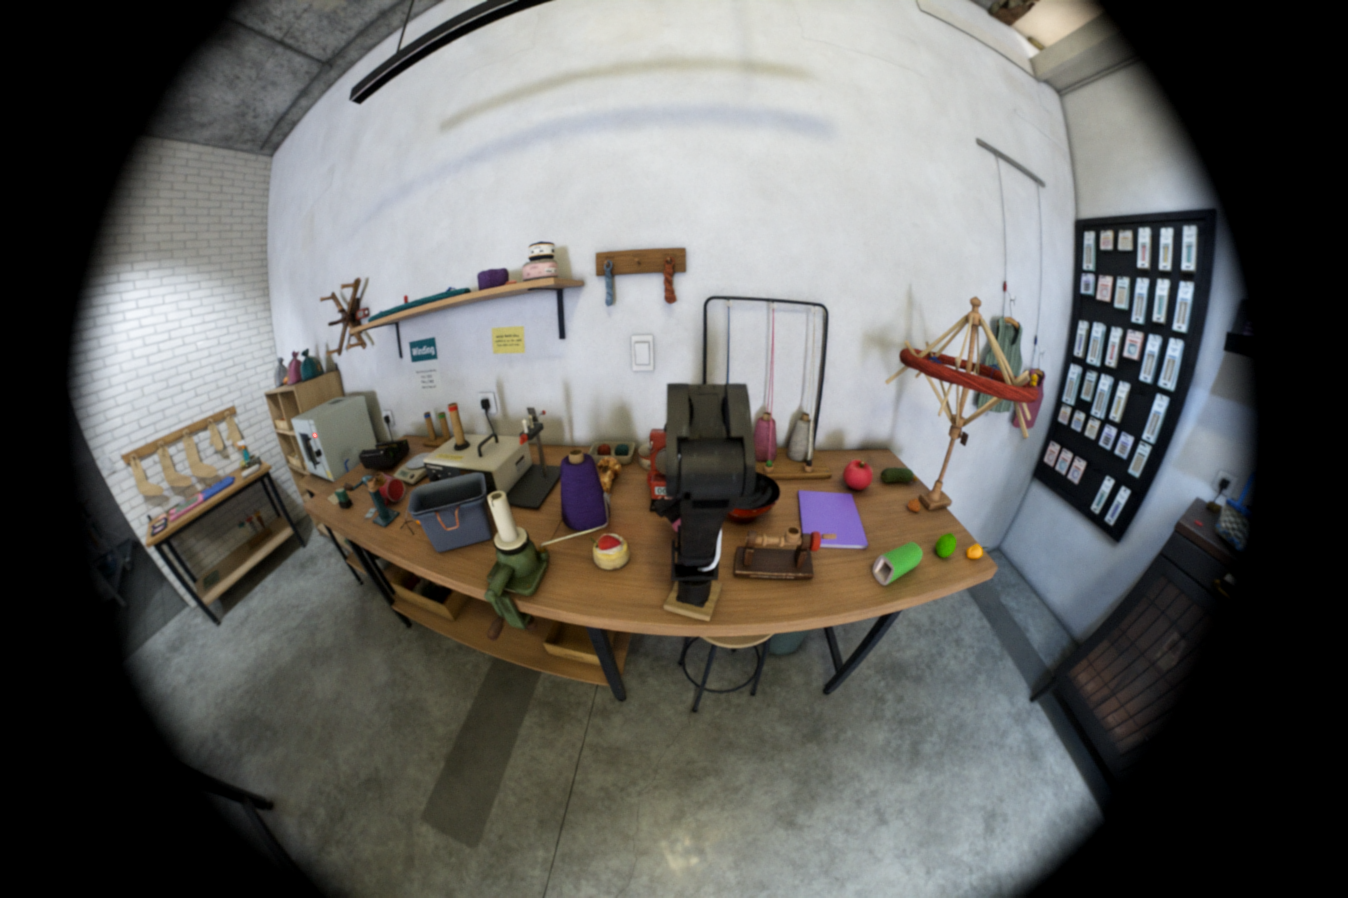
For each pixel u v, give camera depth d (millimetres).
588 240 929
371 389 1224
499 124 752
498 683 902
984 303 800
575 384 1110
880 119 616
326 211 847
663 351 1043
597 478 744
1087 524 539
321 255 951
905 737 522
